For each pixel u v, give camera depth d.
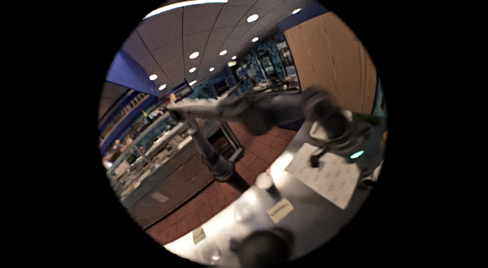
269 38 2.796
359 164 0.094
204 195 1.361
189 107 0.164
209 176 1.450
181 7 0.460
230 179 0.529
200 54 2.026
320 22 0.399
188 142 1.189
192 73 3.170
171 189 1.103
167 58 1.280
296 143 0.472
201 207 1.158
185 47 1.333
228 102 0.120
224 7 0.755
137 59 0.715
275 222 0.219
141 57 0.750
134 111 0.911
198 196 1.378
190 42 1.271
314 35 0.531
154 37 0.628
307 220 0.177
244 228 0.236
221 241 0.205
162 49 0.955
